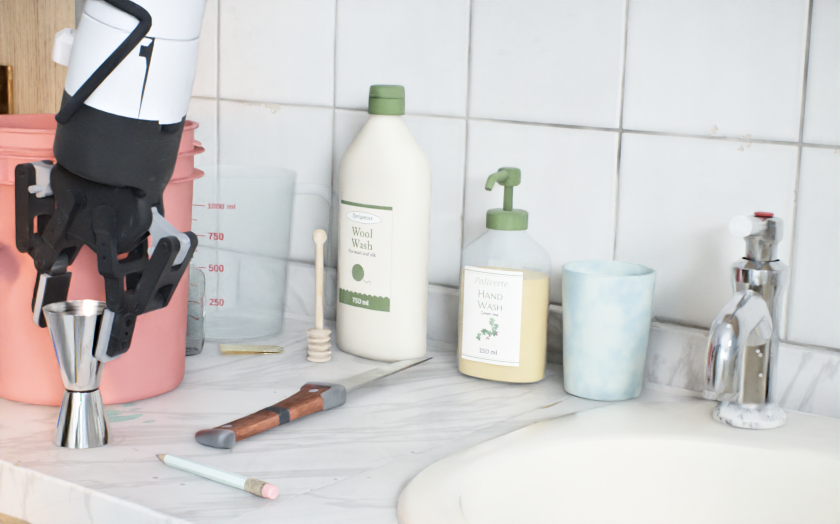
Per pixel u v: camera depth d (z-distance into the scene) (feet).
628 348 3.510
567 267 3.621
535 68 3.857
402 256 3.805
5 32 4.331
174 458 2.911
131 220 2.872
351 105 4.262
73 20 4.312
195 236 2.888
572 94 3.797
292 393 3.524
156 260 2.854
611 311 3.478
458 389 3.610
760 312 3.040
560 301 3.902
